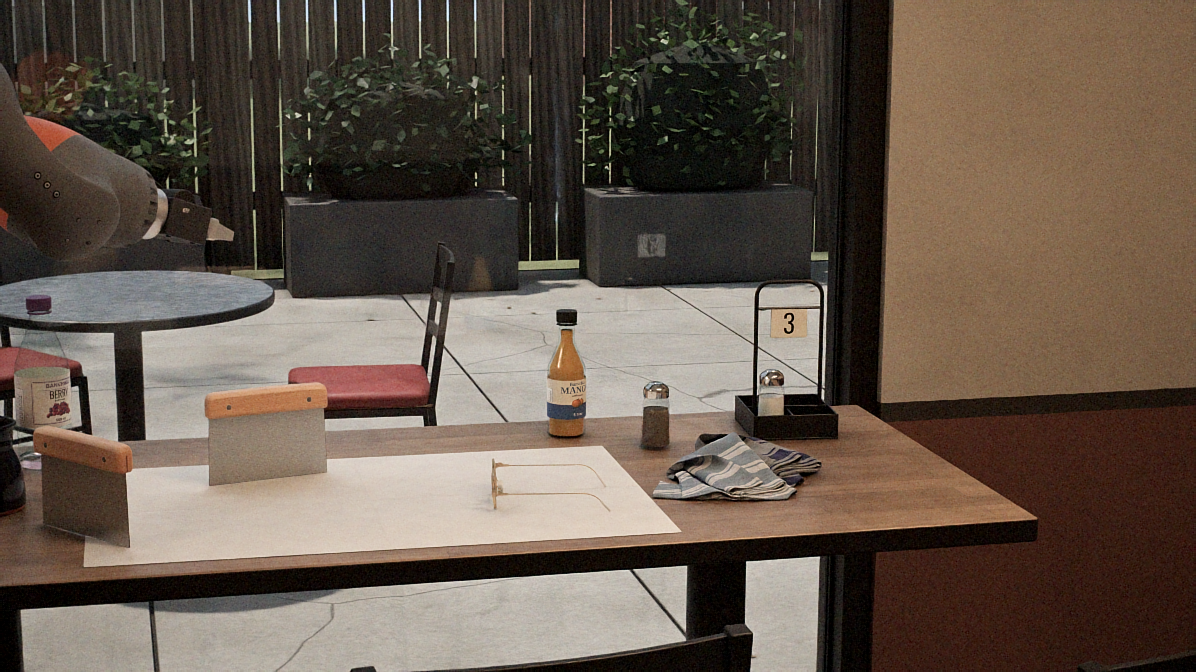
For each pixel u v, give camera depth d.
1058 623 3.285
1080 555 3.271
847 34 3.078
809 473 2.574
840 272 3.149
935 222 3.102
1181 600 3.331
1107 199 3.162
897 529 2.343
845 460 2.638
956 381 3.161
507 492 2.476
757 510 2.407
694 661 1.861
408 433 2.766
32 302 2.533
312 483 2.510
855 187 3.082
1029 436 3.209
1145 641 3.330
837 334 3.168
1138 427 3.251
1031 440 3.211
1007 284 3.150
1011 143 3.107
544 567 2.250
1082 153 3.137
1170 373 3.246
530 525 2.339
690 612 2.618
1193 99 3.164
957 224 3.111
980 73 3.073
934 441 3.172
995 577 3.242
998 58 3.075
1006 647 3.271
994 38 3.068
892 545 2.345
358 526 2.330
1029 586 3.260
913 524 2.353
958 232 3.114
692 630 2.619
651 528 2.330
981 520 2.370
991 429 3.191
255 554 2.222
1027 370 3.186
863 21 3.033
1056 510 3.245
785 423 2.737
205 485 2.497
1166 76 3.146
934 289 3.123
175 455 2.642
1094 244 3.172
